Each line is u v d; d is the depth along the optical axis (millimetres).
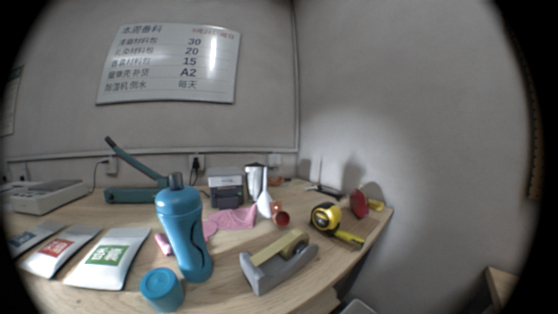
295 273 168
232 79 652
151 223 247
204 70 568
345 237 233
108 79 294
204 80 579
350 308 321
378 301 284
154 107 484
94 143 315
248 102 733
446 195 177
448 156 176
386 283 291
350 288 407
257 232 291
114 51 264
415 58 207
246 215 366
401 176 334
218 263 181
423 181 256
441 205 188
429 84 196
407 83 268
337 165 628
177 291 92
